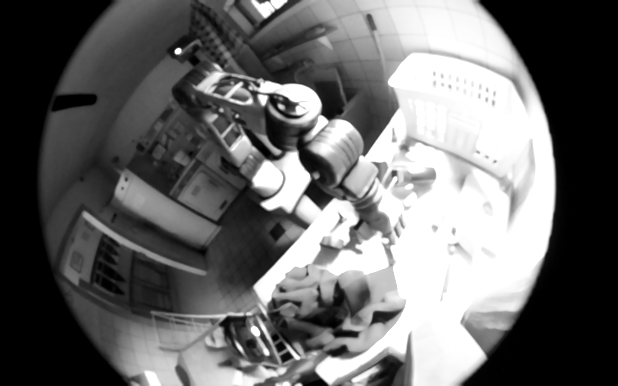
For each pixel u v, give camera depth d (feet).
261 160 2.067
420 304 0.809
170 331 2.355
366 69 2.507
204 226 6.957
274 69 4.635
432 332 0.336
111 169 4.426
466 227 0.825
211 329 1.602
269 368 1.047
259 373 0.953
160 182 5.651
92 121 1.885
